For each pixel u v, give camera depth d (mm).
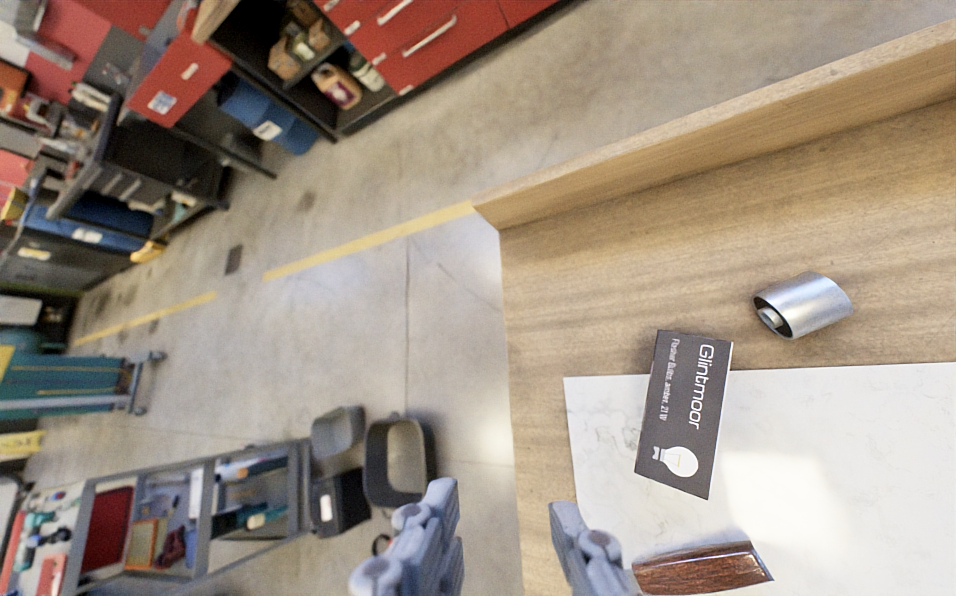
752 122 270
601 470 322
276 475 1656
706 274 315
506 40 1680
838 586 232
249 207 2884
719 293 306
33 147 2806
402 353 1605
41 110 2281
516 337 402
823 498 244
